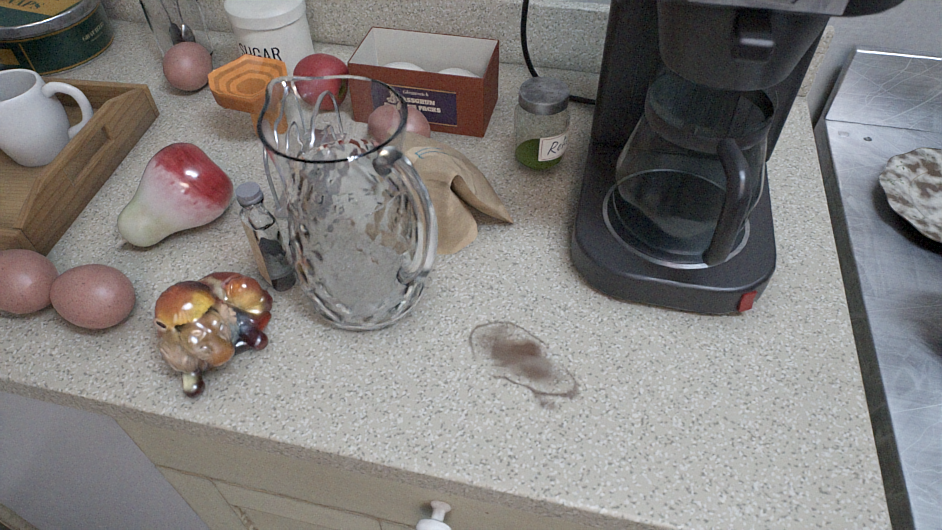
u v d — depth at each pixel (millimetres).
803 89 823
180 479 724
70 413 731
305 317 602
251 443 538
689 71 470
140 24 989
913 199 730
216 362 526
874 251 687
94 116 719
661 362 562
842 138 819
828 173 794
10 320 605
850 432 515
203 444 624
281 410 536
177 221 643
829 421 522
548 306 606
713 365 559
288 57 831
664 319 593
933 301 641
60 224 674
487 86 751
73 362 572
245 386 552
